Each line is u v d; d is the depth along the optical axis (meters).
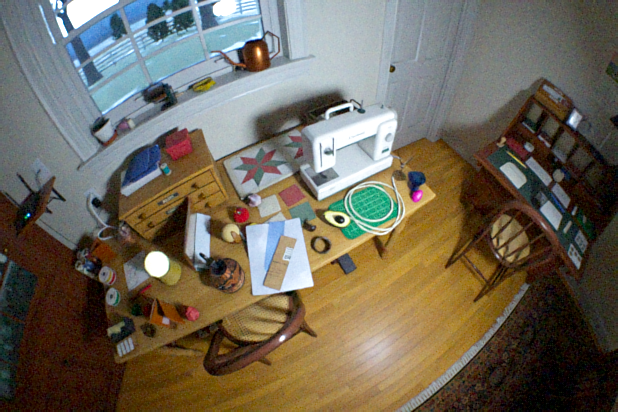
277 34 0.874
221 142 1.107
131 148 0.813
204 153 0.836
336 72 1.127
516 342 1.174
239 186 1.025
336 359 1.280
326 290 1.526
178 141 0.788
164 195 0.769
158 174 0.789
